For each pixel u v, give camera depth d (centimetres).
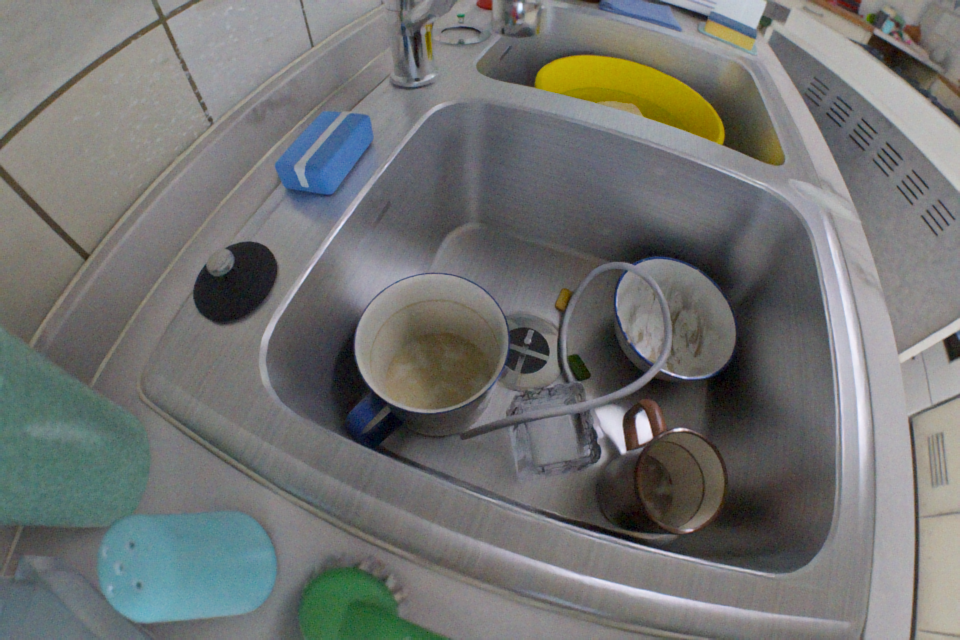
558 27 54.6
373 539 16.8
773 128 36.2
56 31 11.9
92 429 14.1
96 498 13.8
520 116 34.9
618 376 38.7
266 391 20.5
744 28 47.4
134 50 17.1
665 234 39.1
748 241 34.2
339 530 17.1
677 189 34.2
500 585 15.7
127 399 20.2
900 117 46.2
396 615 12.6
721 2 51.5
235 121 26.7
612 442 35.4
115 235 20.9
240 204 28.5
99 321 20.4
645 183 35.3
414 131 32.5
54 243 17.0
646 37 50.1
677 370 37.1
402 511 17.4
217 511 15.6
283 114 31.4
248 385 20.6
